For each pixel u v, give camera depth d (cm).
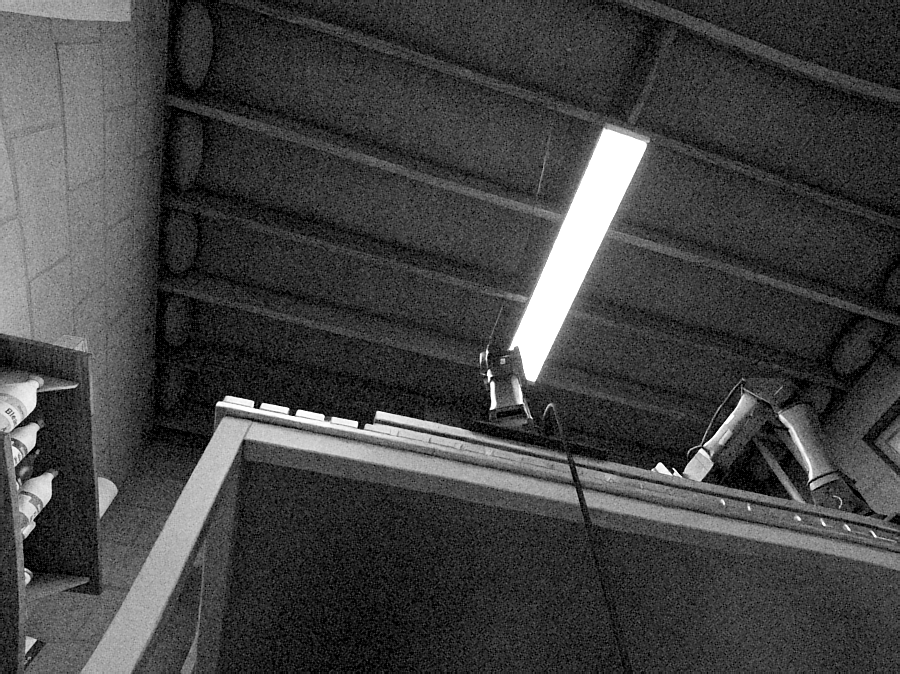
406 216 244.6
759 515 69.0
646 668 86.8
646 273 261.4
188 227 232.9
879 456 254.5
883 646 83.2
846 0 205.4
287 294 263.3
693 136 229.2
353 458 58.6
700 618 79.9
